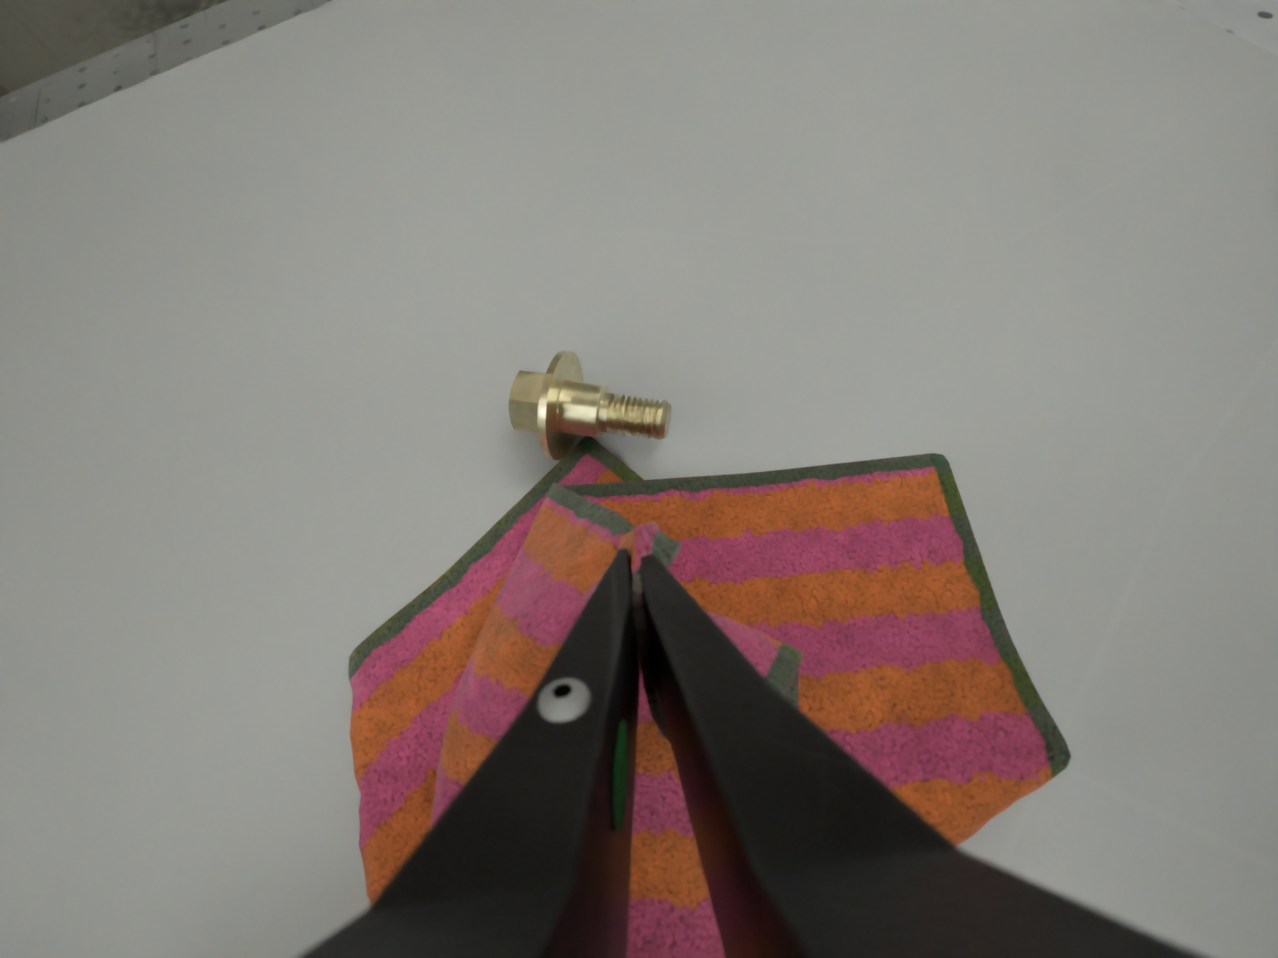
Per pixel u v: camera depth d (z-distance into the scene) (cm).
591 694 6.0
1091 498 14.6
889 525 14.8
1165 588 13.5
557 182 23.0
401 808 12.8
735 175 21.8
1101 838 11.5
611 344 18.9
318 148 26.4
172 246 24.6
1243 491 14.2
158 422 20.1
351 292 21.7
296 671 15.4
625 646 7.2
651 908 11.2
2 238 26.8
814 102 23.2
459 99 26.7
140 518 18.3
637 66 26.0
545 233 21.7
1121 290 17.3
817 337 18.0
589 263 20.7
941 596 13.9
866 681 13.1
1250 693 12.3
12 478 19.8
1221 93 20.6
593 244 21.1
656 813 11.7
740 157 22.2
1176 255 17.6
